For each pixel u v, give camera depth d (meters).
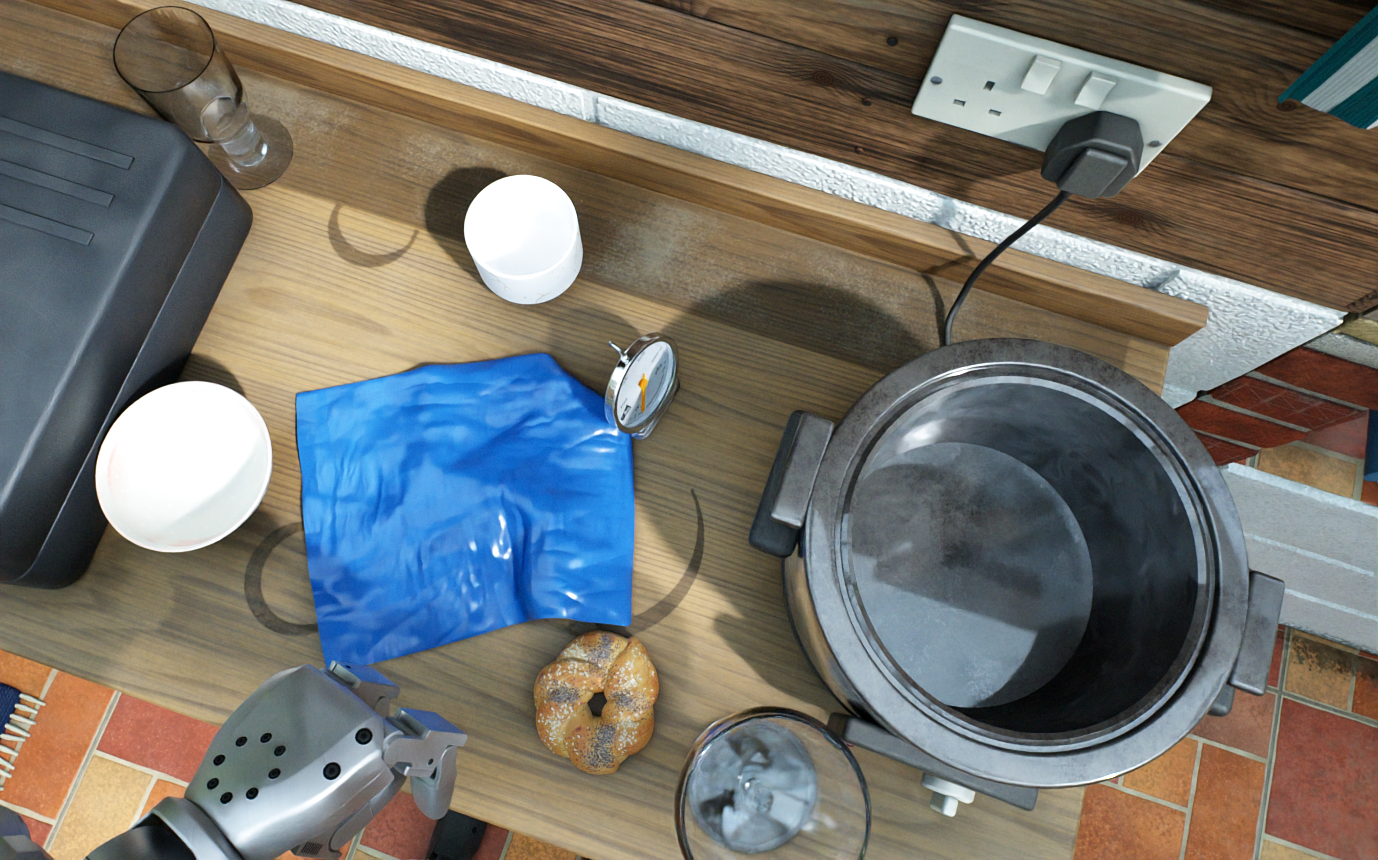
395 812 1.487
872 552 0.677
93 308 0.628
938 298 0.767
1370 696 1.557
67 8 0.813
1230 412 0.886
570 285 0.765
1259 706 1.550
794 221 0.759
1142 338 0.759
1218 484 0.568
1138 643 0.600
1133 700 0.544
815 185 0.742
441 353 0.748
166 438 0.695
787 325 0.759
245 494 0.696
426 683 0.682
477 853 1.474
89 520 0.681
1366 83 0.418
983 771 0.523
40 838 1.469
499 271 0.760
